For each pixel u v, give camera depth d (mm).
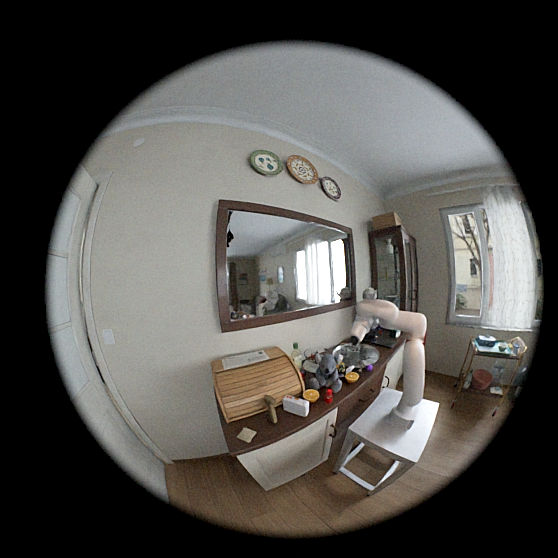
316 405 542
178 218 562
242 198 746
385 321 477
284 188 896
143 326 477
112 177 236
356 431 440
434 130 365
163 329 542
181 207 562
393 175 1260
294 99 466
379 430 406
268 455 357
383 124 573
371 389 736
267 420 457
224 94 320
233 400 463
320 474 508
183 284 605
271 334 879
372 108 443
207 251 667
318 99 458
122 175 284
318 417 473
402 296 1201
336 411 557
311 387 651
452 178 802
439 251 1274
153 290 515
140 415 355
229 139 632
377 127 629
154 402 444
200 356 645
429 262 1419
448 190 898
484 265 743
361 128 691
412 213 1498
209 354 674
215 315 699
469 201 727
